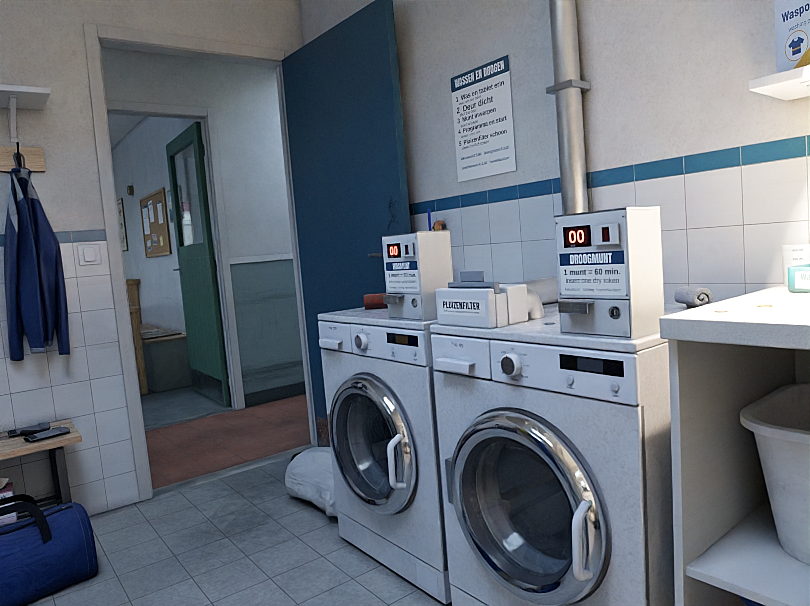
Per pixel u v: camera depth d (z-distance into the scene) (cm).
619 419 111.9
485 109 211.3
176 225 479.8
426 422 164.0
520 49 196.1
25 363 235.2
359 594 178.7
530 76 194.2
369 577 187.9
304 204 296.4
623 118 169.4
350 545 209.9
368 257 259.2
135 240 651.4
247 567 199.6
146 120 562.9
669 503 116.6
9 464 232.2
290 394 442.9
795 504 103.0
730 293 151.1
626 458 111.6
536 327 134.9
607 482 115.7
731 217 148.6
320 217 286.0
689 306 147.3
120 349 257.1
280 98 307.8
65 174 242.8
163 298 585.5
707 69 148.9
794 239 137.6
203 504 255.7
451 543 158.2
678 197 159.1
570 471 117.8
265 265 428.9
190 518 242.2
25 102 224.3
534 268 202.5
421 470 168.6
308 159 288.4
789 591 97.0
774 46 135.9
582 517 112.6
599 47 172.7
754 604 105.4
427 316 162.6
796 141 134.7
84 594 188.5
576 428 120.3
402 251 164.4
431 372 162.0
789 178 136.8
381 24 233.6
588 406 117.3
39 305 223.4
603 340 112.7
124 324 257.9
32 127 234.8
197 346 469.8
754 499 126.7
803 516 102.3
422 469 168.1
